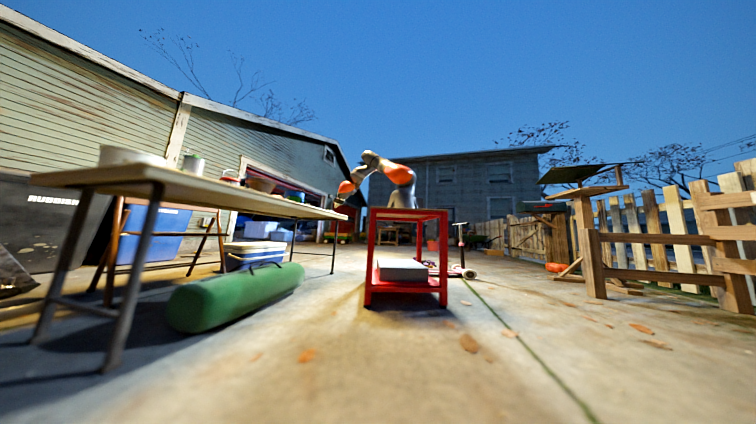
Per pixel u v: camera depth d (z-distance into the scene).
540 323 0.709
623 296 1.101
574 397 0.380
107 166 0.420
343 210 6.894
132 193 0.699
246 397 0.354
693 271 1.114
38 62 1.331
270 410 0.330
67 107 1.448
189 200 0.861
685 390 0.408
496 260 2.617
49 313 0.504
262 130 3.209
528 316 0.769
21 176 1.035
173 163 2.054
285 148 3.757
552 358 0.502
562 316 0.781
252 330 0.589
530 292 1.116
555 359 0.499
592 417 0.338
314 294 0.946
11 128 1.253
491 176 7.658
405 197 1.036
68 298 0.788
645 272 1.016
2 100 1.224
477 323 0.691
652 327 0.709
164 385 0.374
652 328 0.700
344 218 1.471
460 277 1.458
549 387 0.404
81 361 0.431
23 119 1.288
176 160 2.079
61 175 0.478
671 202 1.217
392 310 0.782
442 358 0.487
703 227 1.005
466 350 0.524
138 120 1.811
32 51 1.310
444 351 0.516
